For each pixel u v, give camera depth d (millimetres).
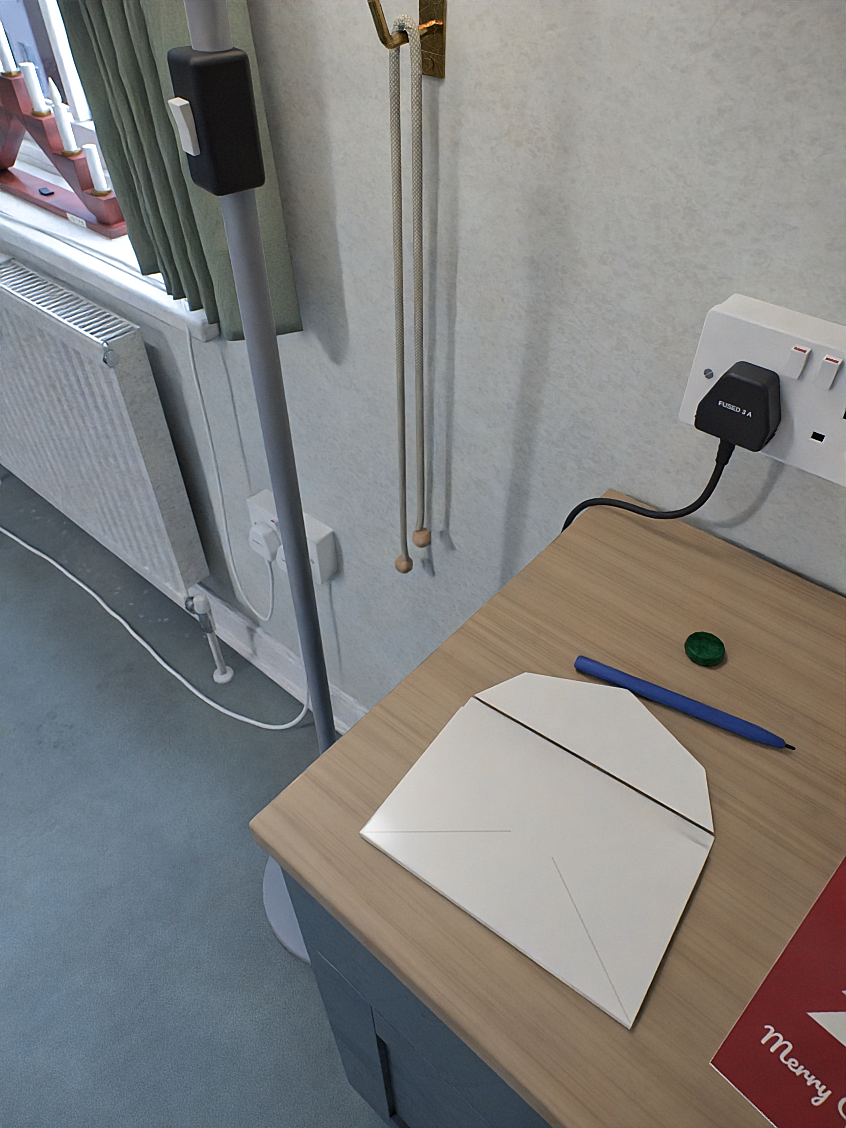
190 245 703
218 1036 1016
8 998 1047
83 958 1085
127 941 1102
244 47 582
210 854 1197
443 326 684
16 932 1110
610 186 512
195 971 1074
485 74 527
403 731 461
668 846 405
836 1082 331
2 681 1439
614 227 526
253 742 1346
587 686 479
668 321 537
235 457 1101
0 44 1046
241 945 1099
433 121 575
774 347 462
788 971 363
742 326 468
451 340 687
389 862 402
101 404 1096
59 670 1459
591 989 354
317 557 1024
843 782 438
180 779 1292
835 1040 342
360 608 1099
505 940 374
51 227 1124
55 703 1403
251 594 1352
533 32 490
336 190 681
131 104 640
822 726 465
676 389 562
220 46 396
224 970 1075
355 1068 758
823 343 443
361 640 1155
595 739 452
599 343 585
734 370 468
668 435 589
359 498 938
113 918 1126
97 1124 946
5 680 1441
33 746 1337
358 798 428
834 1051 339
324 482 972
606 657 503
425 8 527
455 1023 350
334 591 1125
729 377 468
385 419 816
